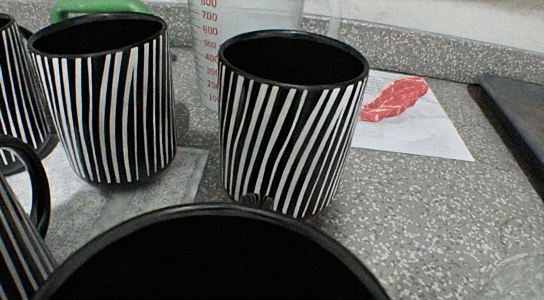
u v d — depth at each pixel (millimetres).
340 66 200
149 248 85
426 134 311
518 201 243
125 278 85
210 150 272
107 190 223
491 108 358
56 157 246
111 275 80
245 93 154
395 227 218
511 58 388
